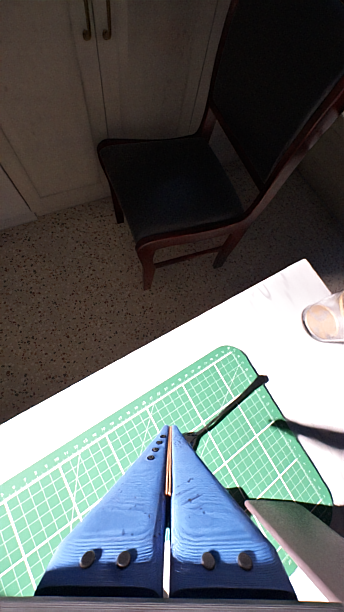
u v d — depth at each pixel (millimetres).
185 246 1214
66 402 211
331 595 123
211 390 240
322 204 1570
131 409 218
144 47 664
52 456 194
